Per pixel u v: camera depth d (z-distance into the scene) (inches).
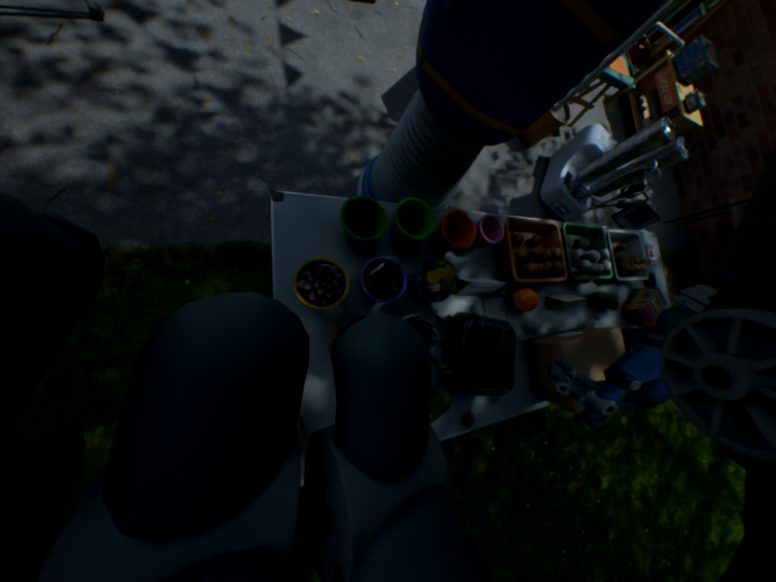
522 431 58.37
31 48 34.16
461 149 28.25
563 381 15.98
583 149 64.39
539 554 55.45
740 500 95.21
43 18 35.08
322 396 17.87
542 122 65.29
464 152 28.97
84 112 35.52
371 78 55.67
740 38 92.03
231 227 40.87
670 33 53.24
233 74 44.27
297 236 18.72
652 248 39.43
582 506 62.52
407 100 58.77
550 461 60.45
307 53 50.44
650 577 68.89
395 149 33.11
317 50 51.42
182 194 38.84
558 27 16.51
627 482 70.51
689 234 108.89
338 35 53.89
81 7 36.98
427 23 19.11
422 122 27.27
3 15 33.46
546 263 25.33
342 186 49.40
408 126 29.29
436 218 23.95
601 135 64.30
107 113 36.54
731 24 93.77
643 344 12.57
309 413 17.39
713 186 101.21
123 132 36.99
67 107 34.86
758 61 88.54
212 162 41.08
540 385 24.65
